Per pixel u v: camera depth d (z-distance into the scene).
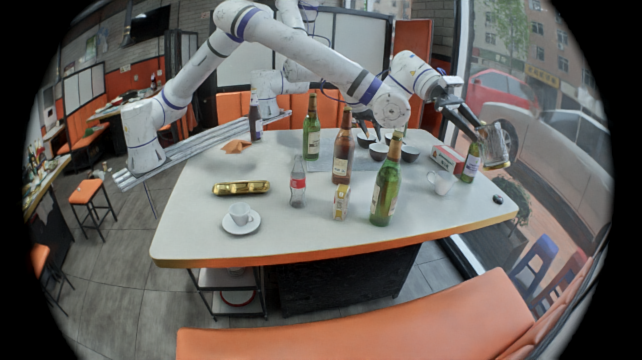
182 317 1.115
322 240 0.696
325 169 1.033
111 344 0.767
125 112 0.756
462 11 1.134
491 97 4.286
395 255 1.091
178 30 1.979
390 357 0.638
